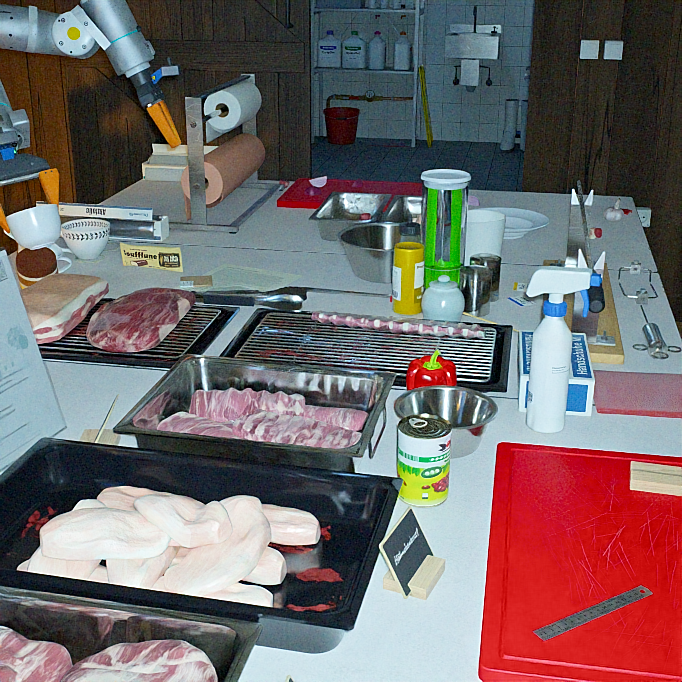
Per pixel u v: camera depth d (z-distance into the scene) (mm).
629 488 1405
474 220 2363
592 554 1252
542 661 1066
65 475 1433
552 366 1559
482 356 1902
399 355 1850
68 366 1856
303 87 4121
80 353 1908
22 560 1265
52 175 2121
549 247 2605
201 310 2072
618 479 1429
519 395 1673
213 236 2692
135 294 2059
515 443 1531
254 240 2656
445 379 1646
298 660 1094
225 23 4089
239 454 1435
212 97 2854
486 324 2014
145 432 1439
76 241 2432
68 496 1412
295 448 1395
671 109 3924
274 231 2741
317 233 2724
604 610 1144
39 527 1336
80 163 4427
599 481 1423
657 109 3934
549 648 1083
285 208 2983
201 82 4194
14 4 4268
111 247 2590
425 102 7772
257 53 4089
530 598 1166
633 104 3944
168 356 1844
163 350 1924
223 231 2721
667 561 1238
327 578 1230
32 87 4388
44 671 1011
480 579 1235
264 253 2544
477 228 2259
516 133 7965
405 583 1196
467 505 1399
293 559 1269
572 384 1650
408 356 1848
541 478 1430
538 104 4012
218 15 4083
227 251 2560
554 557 1245
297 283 2319
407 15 7866
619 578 1204
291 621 1059
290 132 4199
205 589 1142
